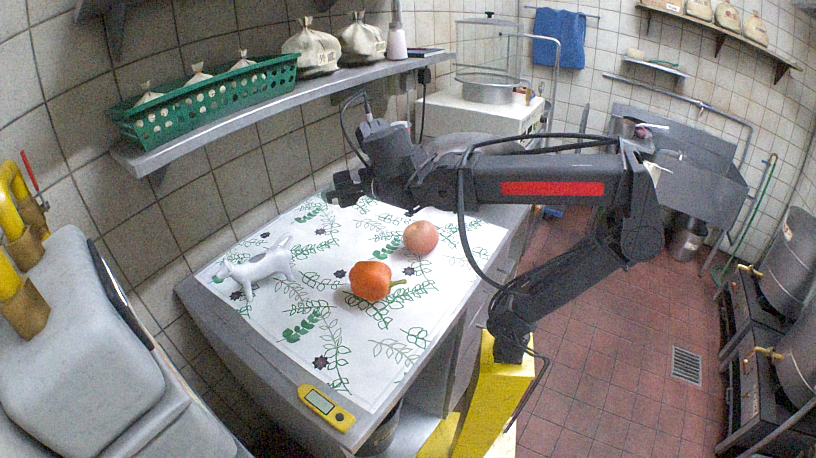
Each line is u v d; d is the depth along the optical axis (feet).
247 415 3.496
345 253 2.573
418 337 1.920
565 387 4.179
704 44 4.228
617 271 5.951
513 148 3.321
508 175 1.215
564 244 6.758
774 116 3.693
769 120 3.840
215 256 2.622
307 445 2.823
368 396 1.626
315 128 3.108
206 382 2.864
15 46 0.796
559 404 3.981
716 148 5.129
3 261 0.401
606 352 4.529
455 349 2.745
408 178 1.495
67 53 1.128
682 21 4.305
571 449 3.411
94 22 1.187
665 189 5.225
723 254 5.920
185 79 1.826
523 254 6.129
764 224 4.858
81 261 0.724
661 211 6.859
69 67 1.179
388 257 2.512
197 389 2.771
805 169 3.378
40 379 0.410
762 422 1.918
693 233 5.970
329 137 3.305
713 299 4.887
